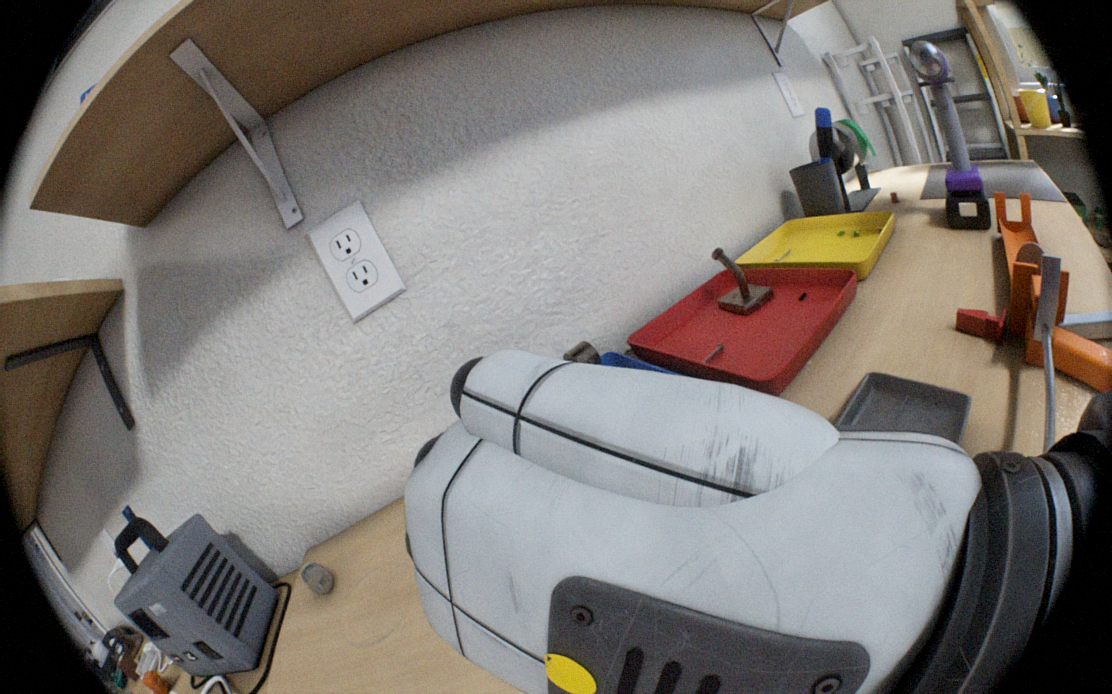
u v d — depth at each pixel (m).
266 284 0.281
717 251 0.377
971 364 0.111
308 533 0.323
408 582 0.223
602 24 0.358
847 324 0.239
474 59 0.316
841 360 0.212
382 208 0.316
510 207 0.362
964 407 0.094
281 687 0.115
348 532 0.329
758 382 0.219
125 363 0.200
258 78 0.180
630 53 0.379
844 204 0.448
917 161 0.489
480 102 0.330
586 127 0.376
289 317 0.296
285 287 0.290
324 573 0.241
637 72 0.387
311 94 0.260
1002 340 0.093
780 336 0.283
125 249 0.183
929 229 0.253
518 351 0.062
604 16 0.357
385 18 0.217
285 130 0.258
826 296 0.290
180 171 0.190
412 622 0.180
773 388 0.216
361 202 0.307
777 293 0.355
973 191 0.166
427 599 0.056
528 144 0.357
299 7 0.136
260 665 0.150
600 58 0.367
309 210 0.287
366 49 0.249
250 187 0.255
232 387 0.276
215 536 0.225
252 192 0.257
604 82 0.374
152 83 0.076
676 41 0.401
